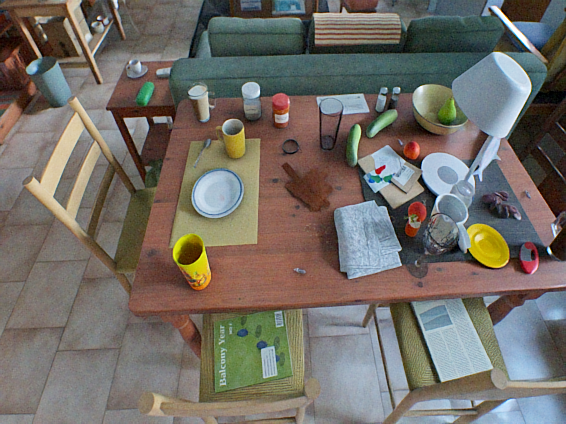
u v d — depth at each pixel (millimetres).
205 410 588
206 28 3208
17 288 1610
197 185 995
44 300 1577
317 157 1097
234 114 1226
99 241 1778
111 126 2341
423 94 1232
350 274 837
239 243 897
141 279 832
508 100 740
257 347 1021
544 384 610
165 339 1479
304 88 1357
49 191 925
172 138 1145
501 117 762
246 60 1363
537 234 921
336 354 1451
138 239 1251
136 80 1690
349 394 1358
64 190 1986
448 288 827
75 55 2550
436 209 800
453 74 1362
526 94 739
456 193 866
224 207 956
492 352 1023
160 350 1451
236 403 588
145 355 1437
